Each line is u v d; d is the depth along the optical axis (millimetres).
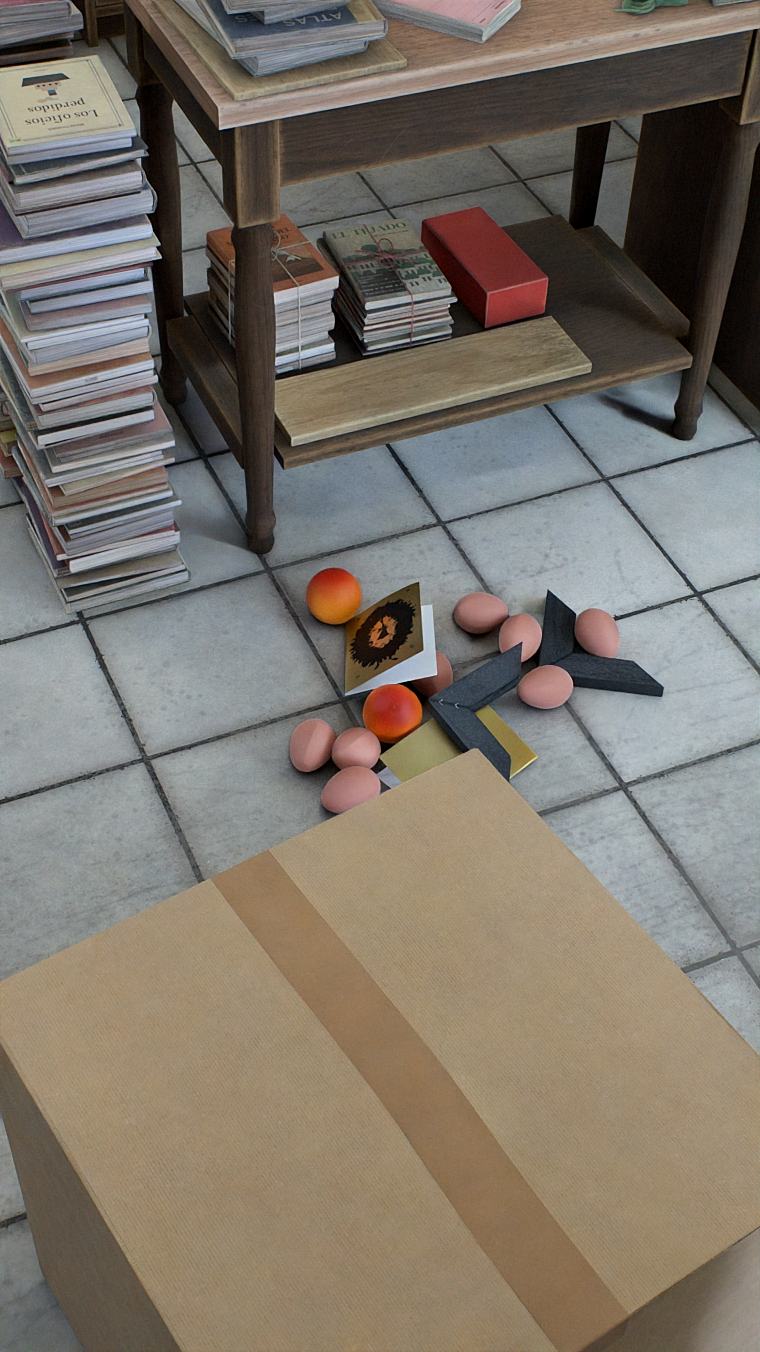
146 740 2315
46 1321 1767
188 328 2667
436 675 2345
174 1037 1402
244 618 2481
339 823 1560
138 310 2138
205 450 2740
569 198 3293
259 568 2555
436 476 2712
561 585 2548
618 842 2218
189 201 3247
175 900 1496
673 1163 1337
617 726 2357
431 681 2345
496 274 2674
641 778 2294
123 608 2488
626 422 2821
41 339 2118
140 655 2424
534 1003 1434
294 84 2024
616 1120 1362
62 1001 1422
